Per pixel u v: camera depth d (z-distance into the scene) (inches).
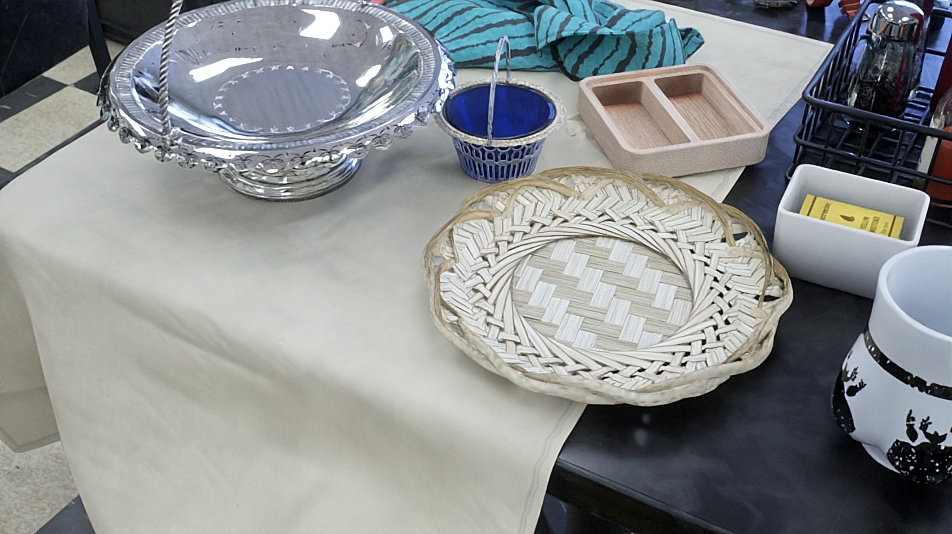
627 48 35.90
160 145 27.88
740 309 27.45
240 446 28.96
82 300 29.68
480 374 26.01
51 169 32.82
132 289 28.75
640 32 34.52
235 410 28.71
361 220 30.90
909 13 31.81
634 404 24.18
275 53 33.62
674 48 35.63
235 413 28.75
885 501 23.08
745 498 23.14
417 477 26.09
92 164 33.12
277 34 33.99
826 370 26.18
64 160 33.18
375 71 32.47
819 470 23.74
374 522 26.75
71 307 29.91
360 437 26.89
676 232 30.03
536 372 25.61
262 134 30.12
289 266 29.26
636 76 35.21
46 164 33.02
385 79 31.97
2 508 59.71
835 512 22.85
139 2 98.26
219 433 29.16
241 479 28.86
